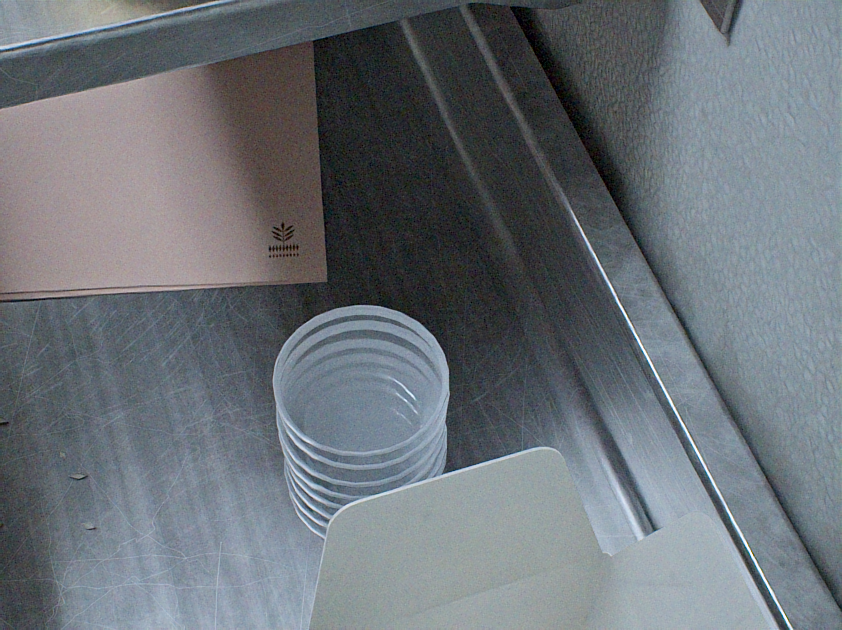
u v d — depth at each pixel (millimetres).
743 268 482
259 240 637
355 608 325
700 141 488
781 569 460
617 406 550
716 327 519
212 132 675
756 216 462
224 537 554
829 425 452
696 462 484
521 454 308
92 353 605
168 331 611
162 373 598
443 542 320
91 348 606
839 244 414
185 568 546
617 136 565
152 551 550
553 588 348
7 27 412
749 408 510
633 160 555
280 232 639
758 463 516
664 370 504
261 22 428
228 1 420
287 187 655
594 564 345
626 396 535
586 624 367
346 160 668
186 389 594
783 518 470
